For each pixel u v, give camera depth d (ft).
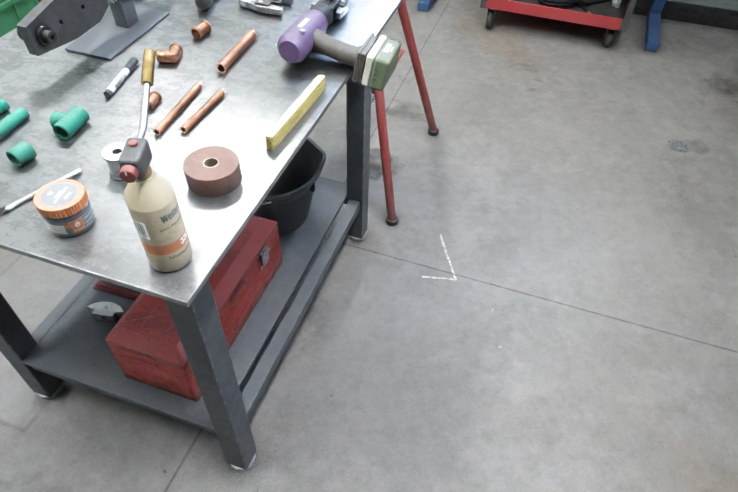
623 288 6.600
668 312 6.388
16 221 3.164
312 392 5.634
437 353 5.963
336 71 4.265
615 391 5.722
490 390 5.694
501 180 7.810
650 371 5.884
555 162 8.092
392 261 6.793
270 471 5.114
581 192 7.683
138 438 5.291
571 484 5.102
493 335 6.128
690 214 7.444
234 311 5.008
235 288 4.900
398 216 7.301
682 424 5.509
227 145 3.652
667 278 6.715
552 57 10.001
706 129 8.682
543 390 5.709
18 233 3.105
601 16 9.736
